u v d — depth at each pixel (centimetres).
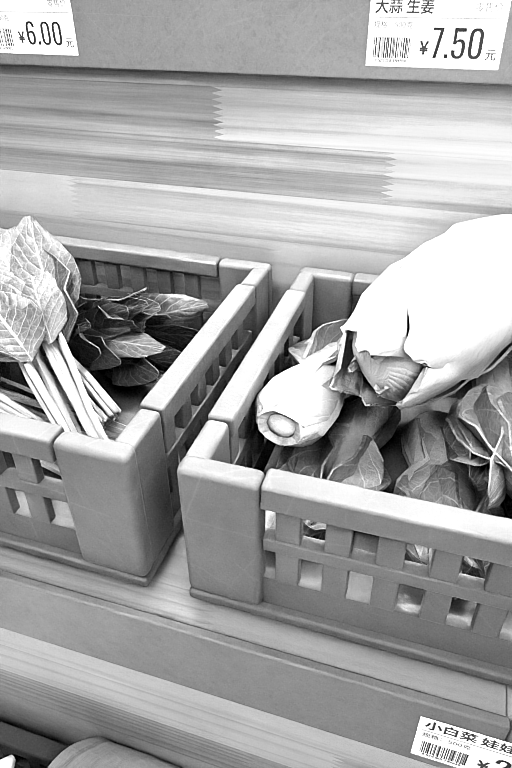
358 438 36.9
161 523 33.5
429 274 29.9
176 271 46.8
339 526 26.1
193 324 49.5
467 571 28.6
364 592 29.7
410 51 35.7
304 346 39.6
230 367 41.0
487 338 30.5
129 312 44.9
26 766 45.7
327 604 30.2
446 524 24.5
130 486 29.0
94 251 48.1
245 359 34.5
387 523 25.2
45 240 40.0
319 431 32.5
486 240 31.6
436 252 30.9
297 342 43.0
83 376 41.3
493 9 33.4
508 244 32.0
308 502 25.9
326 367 35.7
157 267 47.1
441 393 33.2
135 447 28.9
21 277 39.4
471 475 29.3
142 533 31.2
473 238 31.8
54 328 38.4
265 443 38.8
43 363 39.2
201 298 48.4
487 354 31.4
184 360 34.5
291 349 39.1
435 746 29.7
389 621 29.4
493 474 27.4
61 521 33.6
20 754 43.5
